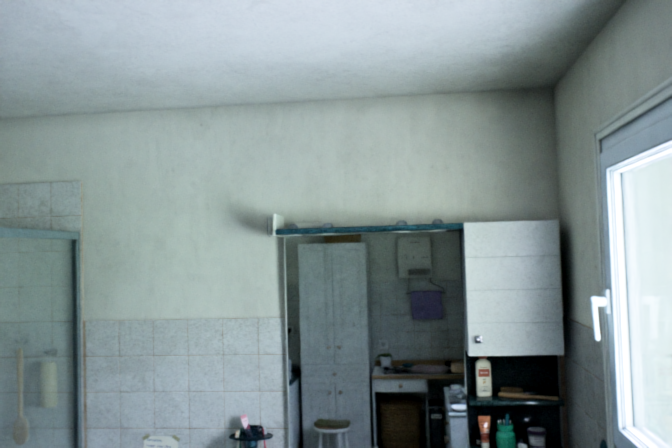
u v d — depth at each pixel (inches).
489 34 77.01
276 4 65.88
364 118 106.82
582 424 91.12
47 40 74.57
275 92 101.41
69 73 87.90
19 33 72.02
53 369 108.78
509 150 103.88
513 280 95.61
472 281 96.29
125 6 65.24
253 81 94.65
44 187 112.52
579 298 91.61
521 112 103.91
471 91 104.47
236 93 101.31
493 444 100.21
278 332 106.69
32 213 112.58
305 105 108.06
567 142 95.51
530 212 103.10
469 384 101.94
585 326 87.75
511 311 95.46
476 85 100.74
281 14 68.65
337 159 107.06
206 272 108.85
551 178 102.94
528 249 95.54
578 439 93.76
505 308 95.58
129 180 111.10
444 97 105.43
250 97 104.13
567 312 99.30
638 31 64.37
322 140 107.48
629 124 66.33
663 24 58.00
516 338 95.22
